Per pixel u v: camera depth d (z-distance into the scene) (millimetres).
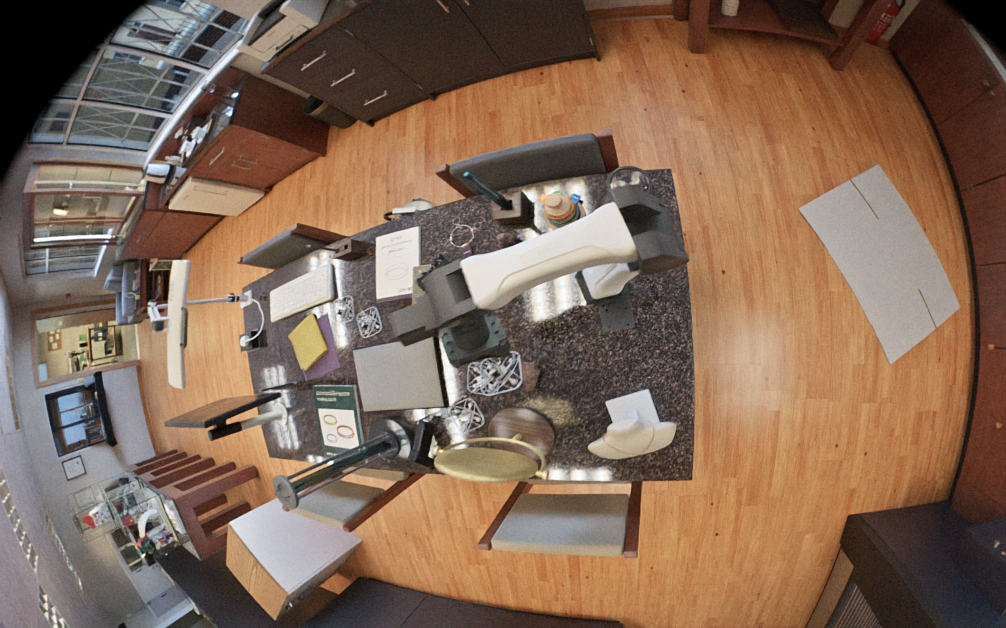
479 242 792
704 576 1676
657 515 1655
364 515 1145
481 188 576
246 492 2715
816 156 999
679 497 1604
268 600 1714
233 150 1099
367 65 897
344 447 1062
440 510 1991
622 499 1024
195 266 2237
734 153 1120
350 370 990
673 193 651
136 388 3256
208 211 1579
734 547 1592
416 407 938
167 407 3082
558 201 618
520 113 1290
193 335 2449
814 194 1070
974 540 652
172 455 2911
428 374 901
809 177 1050
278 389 1116
